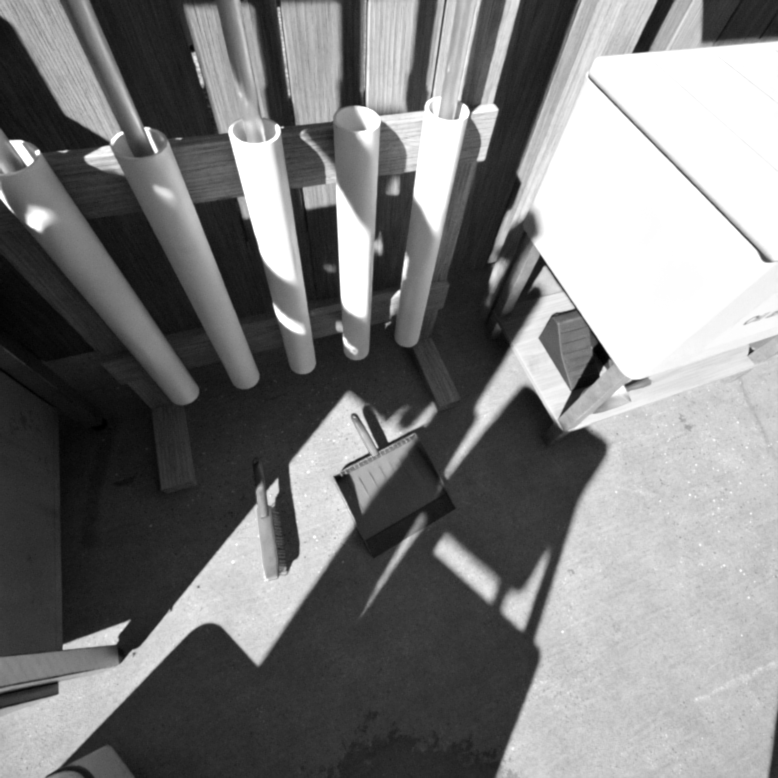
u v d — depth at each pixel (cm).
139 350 78.6
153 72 69.1
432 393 120.8
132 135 50.7
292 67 75.3
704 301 63.6
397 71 82.0
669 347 72.8
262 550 94.9
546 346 120.7
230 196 66.5
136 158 51.4
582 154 77.4
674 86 66.6
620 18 68.0
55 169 54.9
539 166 93.3
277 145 56.6
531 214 95.5
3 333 78.4
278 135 56.3
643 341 75.8
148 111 73.4
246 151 55.5
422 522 106.9
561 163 82.9
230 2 43.7
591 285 84.1
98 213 61.5
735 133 61.5
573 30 87.5
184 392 94.8
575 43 90.0
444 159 66.8
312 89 79.5
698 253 62.3
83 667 74.1
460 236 128.0
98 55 43.6
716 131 61.5
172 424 108.5
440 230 80.3
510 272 113.6
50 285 70.7
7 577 68.5
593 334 121.7
